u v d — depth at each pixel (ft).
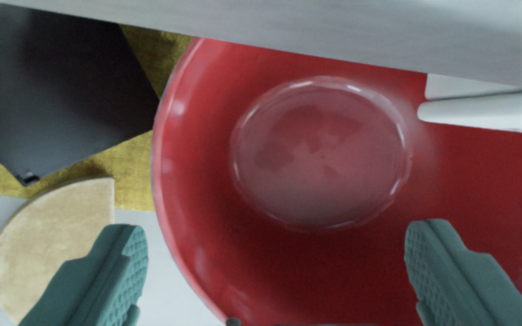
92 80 0.965
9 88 0.892
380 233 1.337
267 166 1.281
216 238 1.040
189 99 0.911
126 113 1.050
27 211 1.029
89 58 0.935
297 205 1.312
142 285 0.551
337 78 1.307
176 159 0.919
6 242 1.019
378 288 1.175
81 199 1.059
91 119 1.015
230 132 1.227
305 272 1.181
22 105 0.923
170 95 0.729
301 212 1.316
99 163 1.154
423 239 0.504
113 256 0.471
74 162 1.056
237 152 1.253
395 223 1.349
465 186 1.307
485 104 0.469
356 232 1.341
